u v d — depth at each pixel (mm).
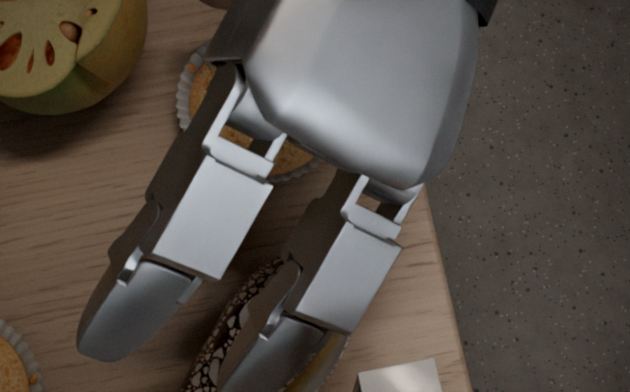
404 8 376
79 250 498
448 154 402
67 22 475
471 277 1377
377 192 402
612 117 1440
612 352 1353
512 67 1458
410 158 387
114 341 387
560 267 1382
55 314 489
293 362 417
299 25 358
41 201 504
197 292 493
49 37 474
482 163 1420
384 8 372
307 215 408
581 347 1354
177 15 531
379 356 486
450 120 396
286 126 364
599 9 1484
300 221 414
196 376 450
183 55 525
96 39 462
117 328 383
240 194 368
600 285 1377
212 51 372
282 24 357
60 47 471
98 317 379
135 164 509
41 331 487
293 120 362
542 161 1422
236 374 413
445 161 403
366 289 405
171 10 532
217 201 366
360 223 401
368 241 398
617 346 1355
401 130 383
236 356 413
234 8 374
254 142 383
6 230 500
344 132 371
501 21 1477
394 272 497
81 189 506
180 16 531
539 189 1411
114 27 464
